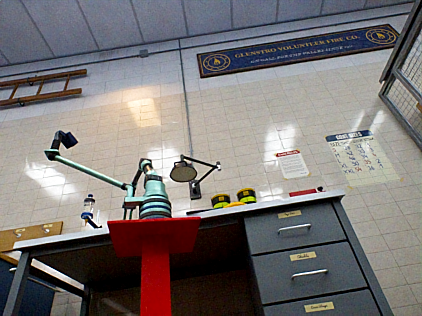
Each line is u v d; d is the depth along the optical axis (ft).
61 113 10.009
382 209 6.730
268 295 3.681
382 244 6.232
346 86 9.518
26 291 5.367
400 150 7.725
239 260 6.102
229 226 4.737
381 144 7.906
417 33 6.928
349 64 10.234
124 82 10.811
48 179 8.223
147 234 3.508
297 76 10.079
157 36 12.199
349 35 11.231
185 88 10.246
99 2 10.837
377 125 8.344
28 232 7.141
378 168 7.430
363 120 8.515
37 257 4.690
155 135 8.923
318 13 12.352
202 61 11.054
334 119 8.647
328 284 3.696
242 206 4.379
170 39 12.365
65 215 7.425
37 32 11.405
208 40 12.119
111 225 3.193
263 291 3.715
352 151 7.844
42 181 8.198
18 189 8.098
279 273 3.835
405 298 5.556
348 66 10.176
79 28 11.500
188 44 12.067
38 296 5.675
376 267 5.953
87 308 5.802
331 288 3.663
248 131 8.667
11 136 9.509
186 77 10.648
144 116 9.518
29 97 10.354
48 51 12.079
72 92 10.311
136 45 12.374
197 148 8.433
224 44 11.811
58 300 6.129
